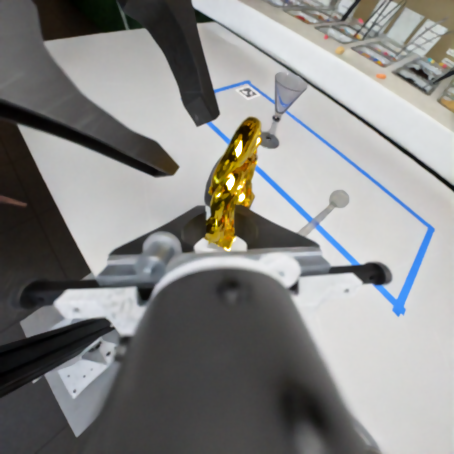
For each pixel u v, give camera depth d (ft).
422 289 0.930
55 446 1.963
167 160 0.298
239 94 1.488
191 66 0.327
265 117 1.397
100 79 1.284
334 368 0.698
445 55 3.840
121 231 0.806
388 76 1.717
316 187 1.139
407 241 1.065
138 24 4.358
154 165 0.279
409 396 0.691
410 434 0.632
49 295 0.194
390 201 1.202
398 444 0.613
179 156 1.065
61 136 0.225
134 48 1.569
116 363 1.337
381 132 1.966
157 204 0.897
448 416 0.677
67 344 0.975
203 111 0.386
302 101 1.615
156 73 1.434
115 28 5.610
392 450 0.602
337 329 0.768
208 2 2.356
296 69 2.051
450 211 1.272
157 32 0.301
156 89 1.333
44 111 0.166
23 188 3.323
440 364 0.767
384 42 2.466
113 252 0.232
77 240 0.756
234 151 0.298
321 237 0.972
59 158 0.923
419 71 2.024
